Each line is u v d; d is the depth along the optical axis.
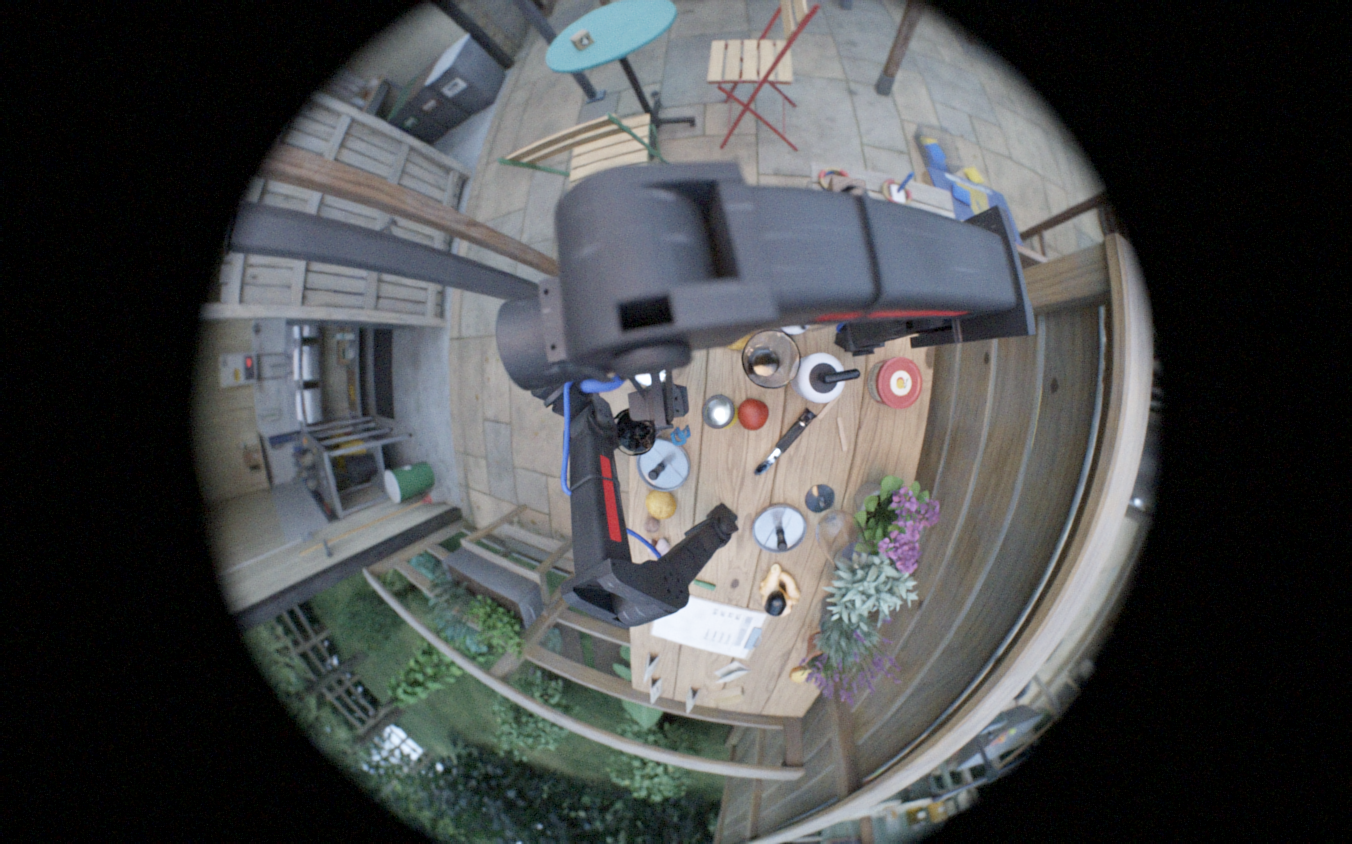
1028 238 0.736
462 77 1.006
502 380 1.716
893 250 0.086
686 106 1.152
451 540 2.306
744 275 0.078
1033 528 0.240
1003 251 0.091
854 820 0.750
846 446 0.549
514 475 1.817
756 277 0.079
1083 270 0.123
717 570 0.664
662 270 0.076
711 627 0.693
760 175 1.158
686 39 1.016
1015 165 0.655
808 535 0.596
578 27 0.539
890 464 0.528
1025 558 0.240
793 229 0.082
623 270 0.075
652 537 0.692
